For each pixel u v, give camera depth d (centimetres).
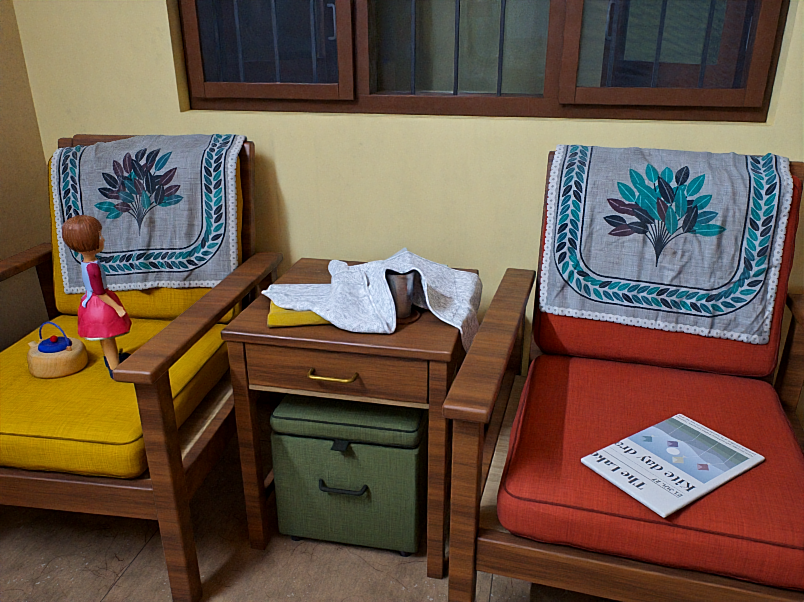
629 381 144.3
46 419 132.0
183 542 131.5
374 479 143.5
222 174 167.4
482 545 116.0
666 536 105.5
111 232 172.6
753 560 102.7
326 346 129.1
